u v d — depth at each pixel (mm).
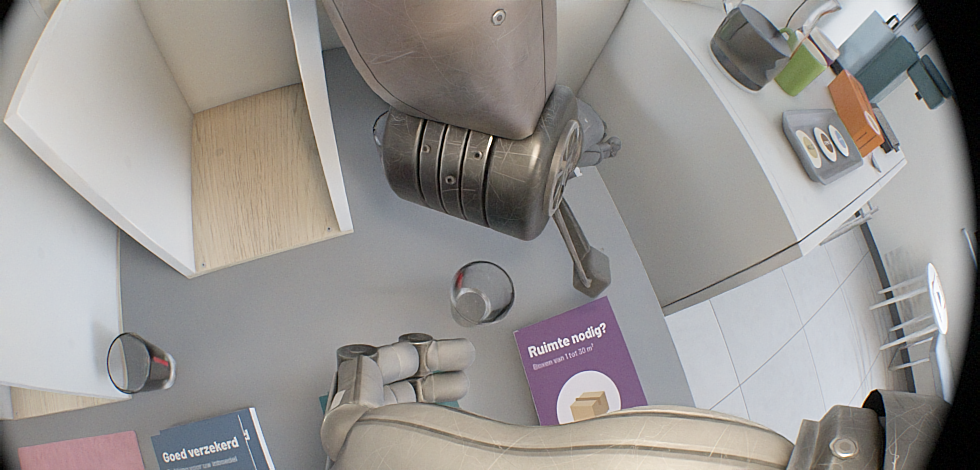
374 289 345
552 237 395
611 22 561
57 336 178
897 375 1424
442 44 81
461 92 97
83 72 147
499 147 135
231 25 295
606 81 643
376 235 364
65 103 130
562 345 342
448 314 349
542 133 130
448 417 63
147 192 237
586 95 710
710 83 440
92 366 213
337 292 338
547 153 132
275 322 318
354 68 437
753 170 413
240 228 334
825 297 1474
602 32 581
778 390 1228
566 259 389
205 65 321
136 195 218
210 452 252
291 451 280
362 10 76
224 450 256
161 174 268
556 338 343
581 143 229
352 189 377
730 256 484
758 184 410
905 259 1455
